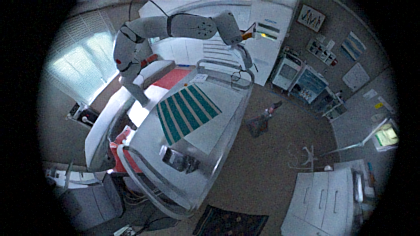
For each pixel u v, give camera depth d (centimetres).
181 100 43.6
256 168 86.6
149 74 72.0
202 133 34.5
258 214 50.9
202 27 13.6
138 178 15.9
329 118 114.0
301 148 93.9
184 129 35.1
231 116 39.0
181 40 131.0
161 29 13.0
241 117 38.9
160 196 29.0
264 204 58.2
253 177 80.7
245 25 101.7
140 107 51.8
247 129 114.5
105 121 36.9
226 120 37.9
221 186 76.4
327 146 85.0
